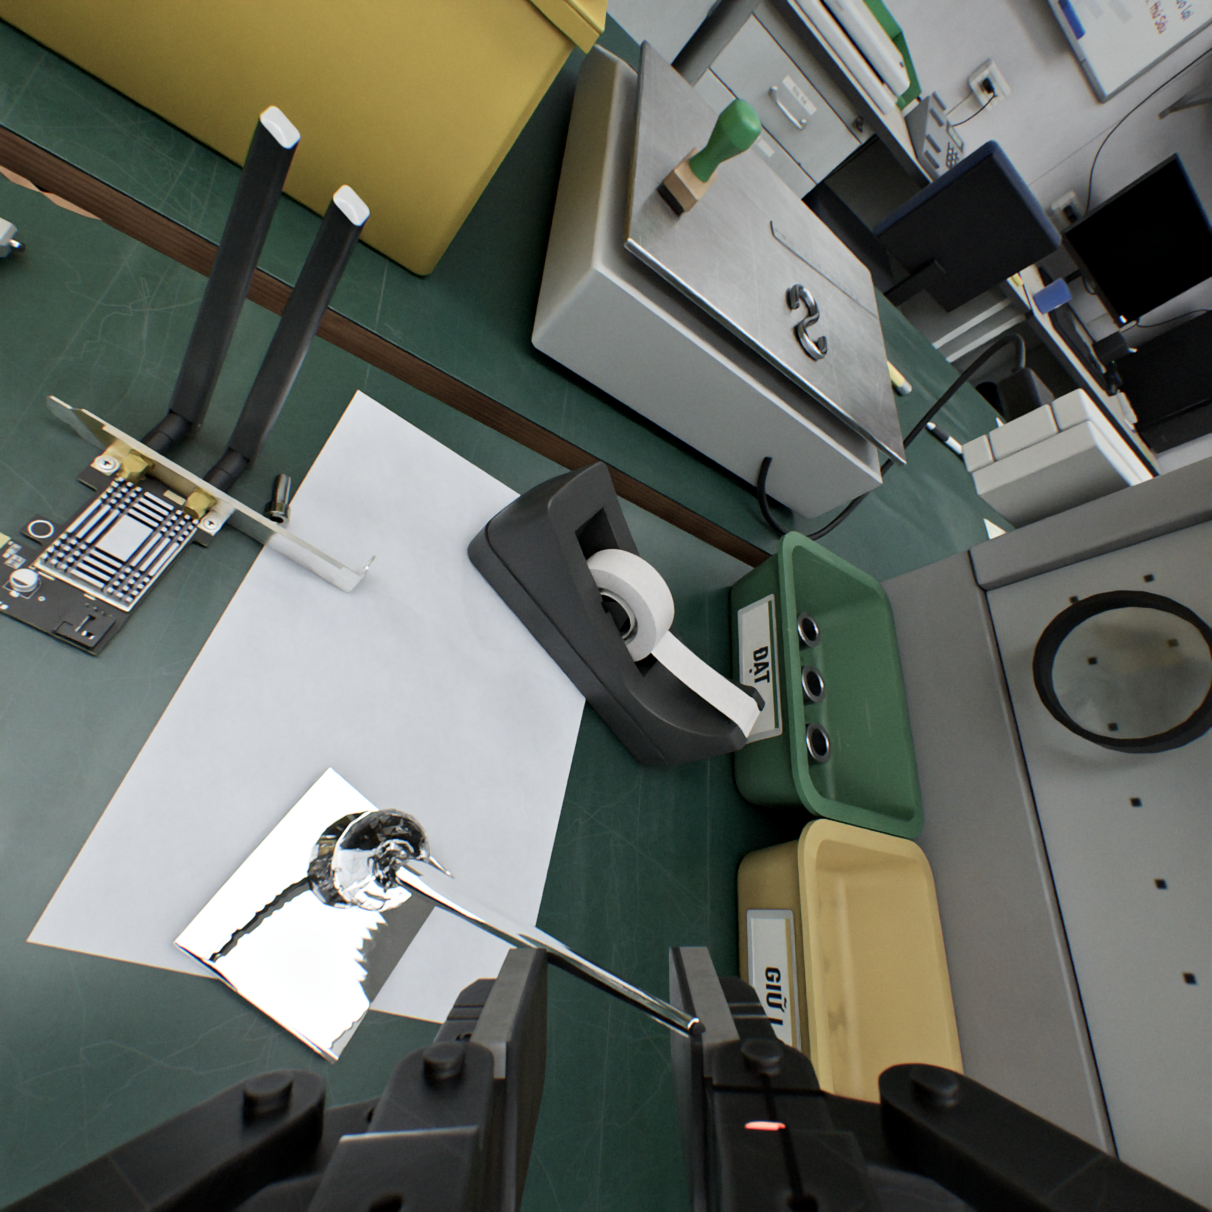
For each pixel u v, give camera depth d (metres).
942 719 0.418
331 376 0.315
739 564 0.475
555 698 0.332
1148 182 1.999
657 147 0.397
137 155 0.291
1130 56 1.919
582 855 0.312
